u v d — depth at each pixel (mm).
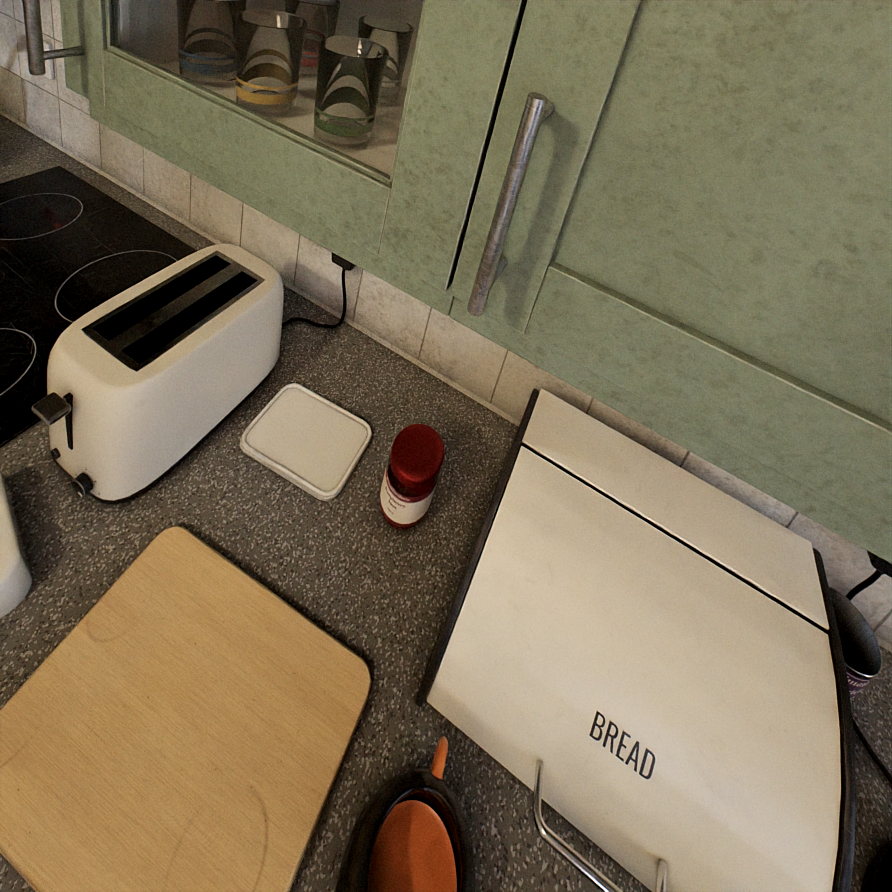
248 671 473
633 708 440
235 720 444
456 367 821
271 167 424
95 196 1030
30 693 431
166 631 484
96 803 391
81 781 398
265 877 379
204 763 420
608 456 597
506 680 462
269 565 561
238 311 652
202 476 624
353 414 744
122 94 484
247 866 381
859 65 245
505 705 458
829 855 391
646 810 418
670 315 318
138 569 520
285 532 592
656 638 466
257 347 699
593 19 284
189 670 465
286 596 540
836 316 278
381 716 478
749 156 276
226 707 450
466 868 379
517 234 340
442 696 479
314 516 614
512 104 318
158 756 417
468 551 619
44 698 430
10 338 719
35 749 406
